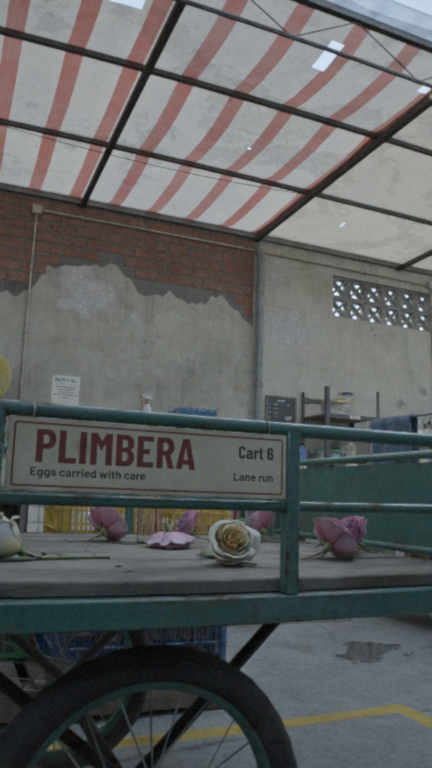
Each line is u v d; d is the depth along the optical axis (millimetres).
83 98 3607
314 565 1109
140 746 1731
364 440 999
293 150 4112
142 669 867
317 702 2163
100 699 849
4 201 4736
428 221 5136
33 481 791
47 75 3408
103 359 4861
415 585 1021
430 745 1782
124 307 4988
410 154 4134
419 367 6042
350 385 5702
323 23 3001
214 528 1086
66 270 4850
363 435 995
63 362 4739
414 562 1202
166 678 882
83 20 2994
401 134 3954
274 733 926
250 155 4202
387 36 3040
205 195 4779
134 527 2076
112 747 1567
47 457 802
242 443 910
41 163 4335
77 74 3419
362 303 5927
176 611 839
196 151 4179
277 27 3025
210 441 891
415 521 1336
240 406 5250
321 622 3581
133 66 3342
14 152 4182
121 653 874
